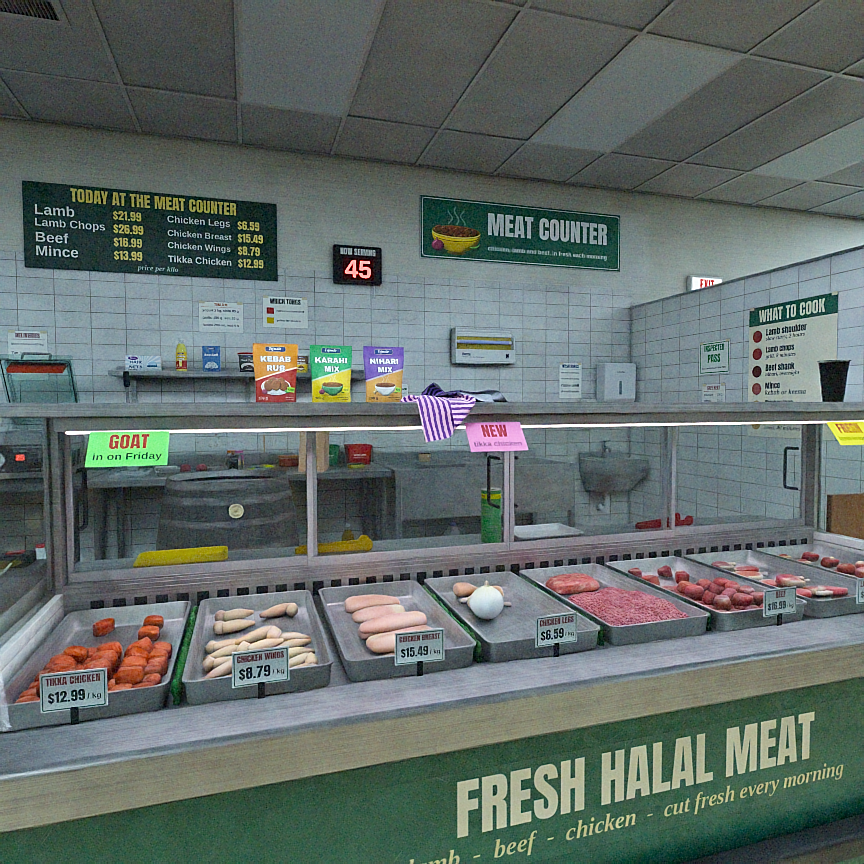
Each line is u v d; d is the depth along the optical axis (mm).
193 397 4037
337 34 2860
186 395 4023
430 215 4464
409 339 4460
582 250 4847
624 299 4986
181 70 3173
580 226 4833
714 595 1576
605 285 4932
